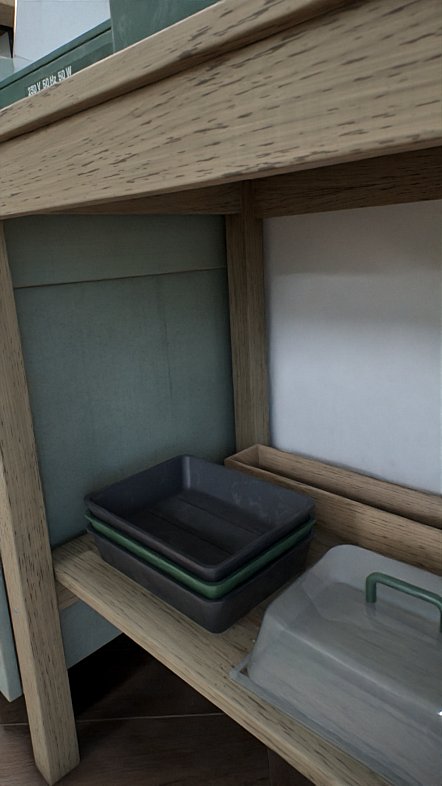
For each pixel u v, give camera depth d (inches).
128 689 33.77
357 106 9.19
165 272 31.83
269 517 26.35
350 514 26.98
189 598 21.41
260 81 10.45
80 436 29.50
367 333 31.53
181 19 12.03
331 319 33.05
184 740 30.11
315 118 9.78
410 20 8.33
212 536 25.49
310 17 9.45
